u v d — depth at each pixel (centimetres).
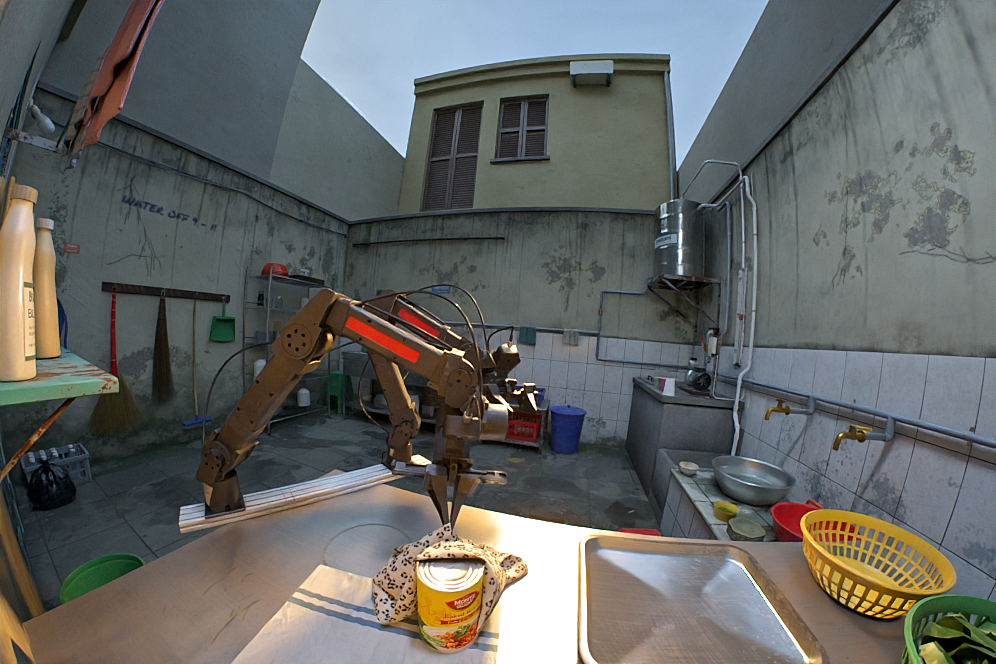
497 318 341.6
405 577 32.8
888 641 18.3
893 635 18.7
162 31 124.1
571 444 288.7
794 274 134.7
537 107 468.6
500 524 53.8
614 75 419.9
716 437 188.3
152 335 172.3
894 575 26.8
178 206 176.3
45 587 45.6
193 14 139.5
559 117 449.7
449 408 47.1
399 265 369.5
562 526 54.0
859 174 82.3
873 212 78.4
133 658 14.6
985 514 32.2
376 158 448.0
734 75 205.4
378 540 45.0
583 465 262.3
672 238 244.5
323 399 375.7
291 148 293.0
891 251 72.1
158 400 176.2
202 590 26.1
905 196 62.4
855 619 23.4
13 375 14.5
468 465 41.3
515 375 339.9
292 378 41.4
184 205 180.9
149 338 170.1
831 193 100.8
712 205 221.3
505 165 478.1
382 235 374.2
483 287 343.6
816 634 23.5
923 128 48.6
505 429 47.3
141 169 141.1
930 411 55.9
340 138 363.6
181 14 130.6
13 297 14.1
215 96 191.2
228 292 235.7
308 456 224.1
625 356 309.4
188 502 129.8
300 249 313.8
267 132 257.2
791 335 137.4
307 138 311.0
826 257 109.0
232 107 211.0
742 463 142.5
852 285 93.5
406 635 28.0
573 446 290.4
